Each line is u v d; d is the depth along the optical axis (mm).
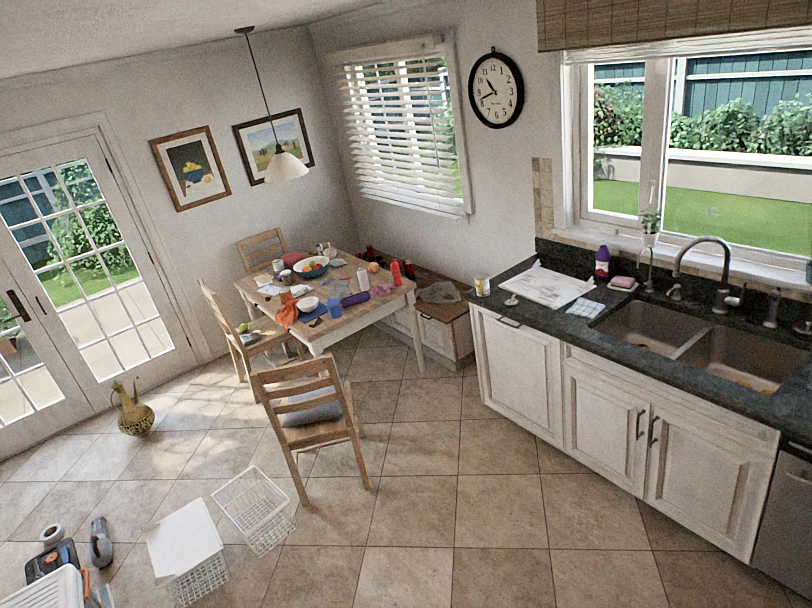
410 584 2387
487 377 3088
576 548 2396
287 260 4017
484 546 2489
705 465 2057
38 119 3322
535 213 3048
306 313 3311
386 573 2457
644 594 2164
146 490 3243
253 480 3152
